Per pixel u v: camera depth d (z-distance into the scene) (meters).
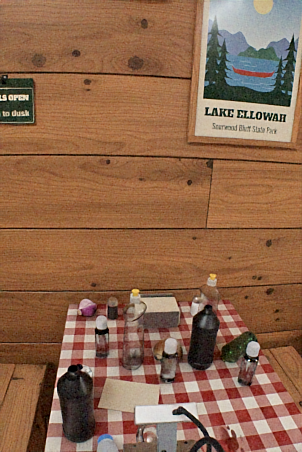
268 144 1.109
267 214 1.229
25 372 1.230
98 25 0.932
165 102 1.040
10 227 1.130
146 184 1.132
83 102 1.011
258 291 1.356
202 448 0.682
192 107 1.036
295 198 1.219
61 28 0.922
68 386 0.630
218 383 0.881
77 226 1.158
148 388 0.857
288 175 1.181
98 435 0.707
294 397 1.145
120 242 1.200
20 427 0.984
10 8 0.882
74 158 1.072
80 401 0.630
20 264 1.186
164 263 1.252
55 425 0.724
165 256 1.242
